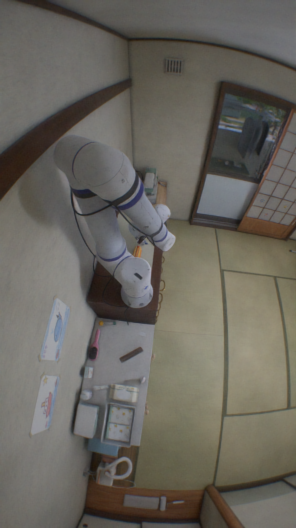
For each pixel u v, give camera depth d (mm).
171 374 1821
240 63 941
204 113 1487
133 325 1333
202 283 2354
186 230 2812
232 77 1086
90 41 490
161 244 927
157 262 1266
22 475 399
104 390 1105
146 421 1578
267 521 539
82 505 979
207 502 978
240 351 1901
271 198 2151
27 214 505
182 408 1634
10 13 138
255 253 2589
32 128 419
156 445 1444
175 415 1600
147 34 764
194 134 1720
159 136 1810
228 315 2127
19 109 339
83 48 472
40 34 250
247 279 2368
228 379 1755
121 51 881
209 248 2635
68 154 438
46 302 679
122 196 476
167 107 1502
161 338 2022
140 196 523
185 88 1294
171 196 2555
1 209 394
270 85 1025
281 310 2121
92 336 1293
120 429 936
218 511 766
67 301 871
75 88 554
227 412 1574
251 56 848
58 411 772
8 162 354
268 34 346
